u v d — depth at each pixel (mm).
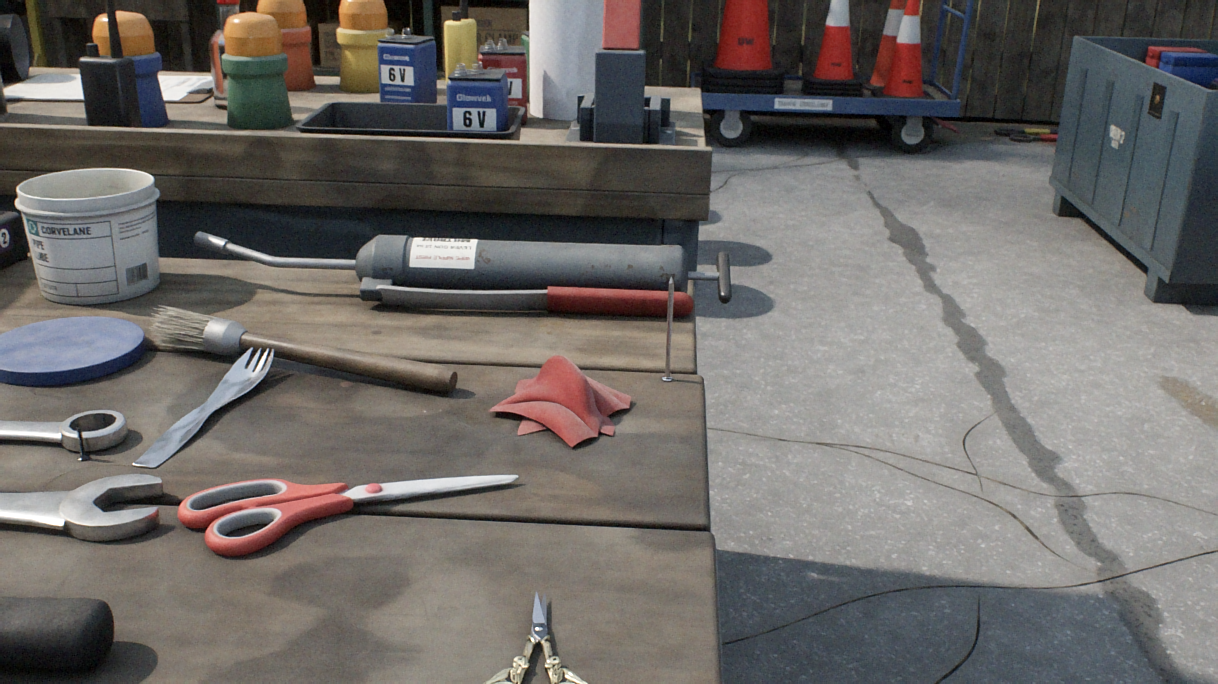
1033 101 6065
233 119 1549
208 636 625
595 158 1271
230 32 1512
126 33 1490
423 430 861
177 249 1353
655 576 688
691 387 944
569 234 1319
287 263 1117
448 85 1349
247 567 688
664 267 1090
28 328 999
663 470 811
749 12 5449
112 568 684
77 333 992
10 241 1183
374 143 1279
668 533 734
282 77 1559
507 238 1325
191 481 782
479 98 1351
